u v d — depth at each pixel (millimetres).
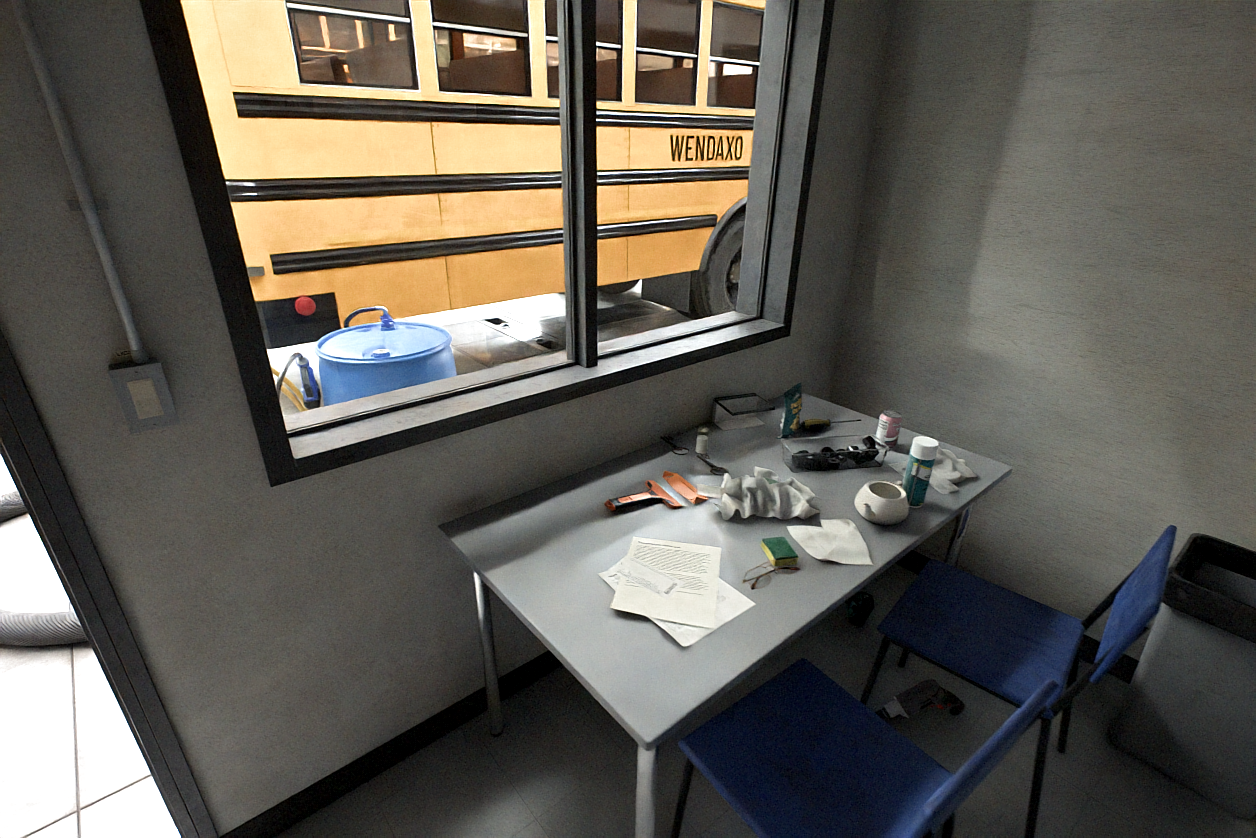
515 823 1623
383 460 1429
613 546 1491
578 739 1850
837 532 1547
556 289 4263
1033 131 1872
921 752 1314
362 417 1455
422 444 1480
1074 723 1927
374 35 5125
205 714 1362
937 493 1736
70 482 1068
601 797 1689
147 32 941
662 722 1046
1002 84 1901
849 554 1462
